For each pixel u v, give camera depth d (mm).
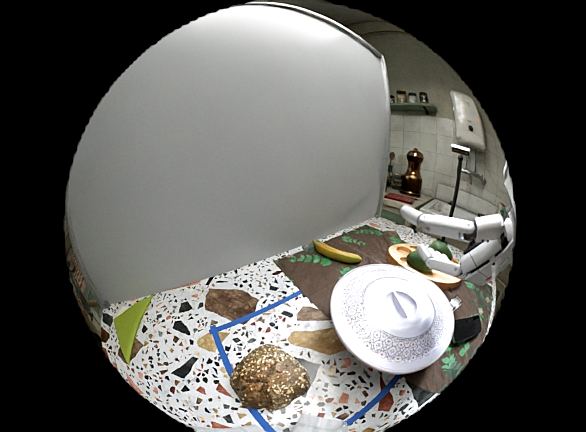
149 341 191
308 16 215
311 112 395
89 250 173
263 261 474
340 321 202
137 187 234
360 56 394
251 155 355
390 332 165
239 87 274
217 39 177
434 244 396
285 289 370
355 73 418
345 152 522
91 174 144
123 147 185
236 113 298
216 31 157
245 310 310
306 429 90
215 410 109
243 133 325
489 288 208
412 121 903
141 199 247
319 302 330
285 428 94
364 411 105
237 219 392
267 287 376
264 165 382
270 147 373
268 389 141
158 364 153
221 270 412
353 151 544
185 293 336
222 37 179
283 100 341
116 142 169
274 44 252
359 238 594
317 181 496
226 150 319
